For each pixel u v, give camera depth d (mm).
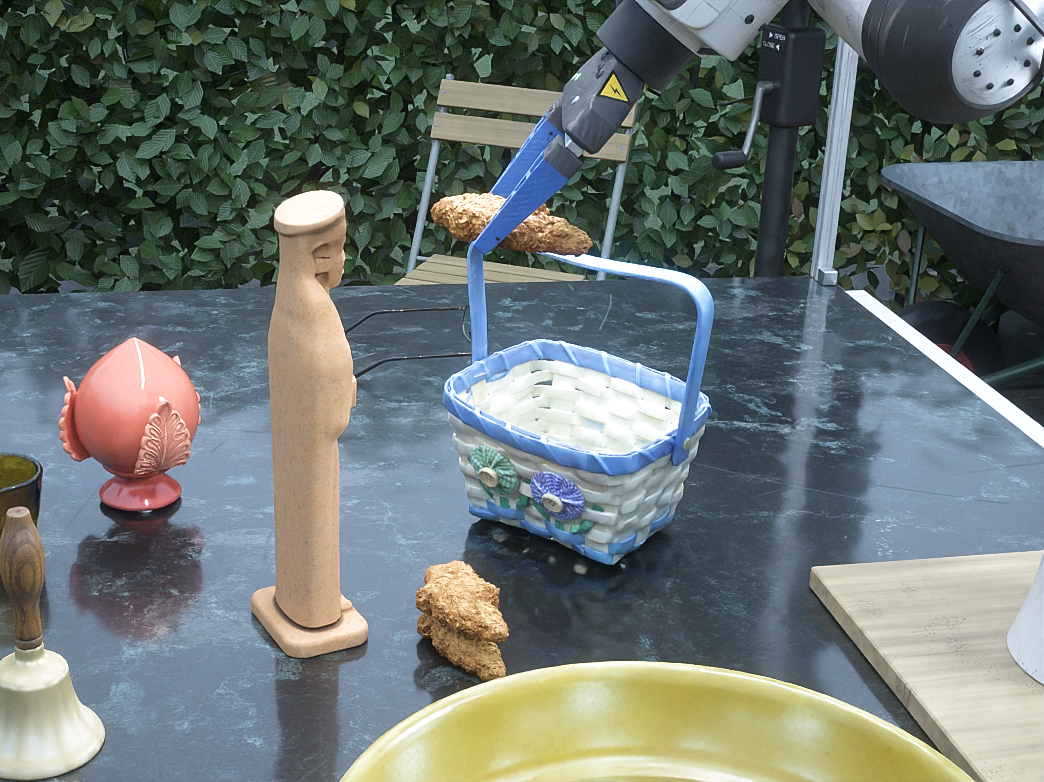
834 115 1852
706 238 3652
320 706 1014
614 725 831
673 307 1801
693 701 830
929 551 1261
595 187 4152
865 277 4710
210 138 3331
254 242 3433
